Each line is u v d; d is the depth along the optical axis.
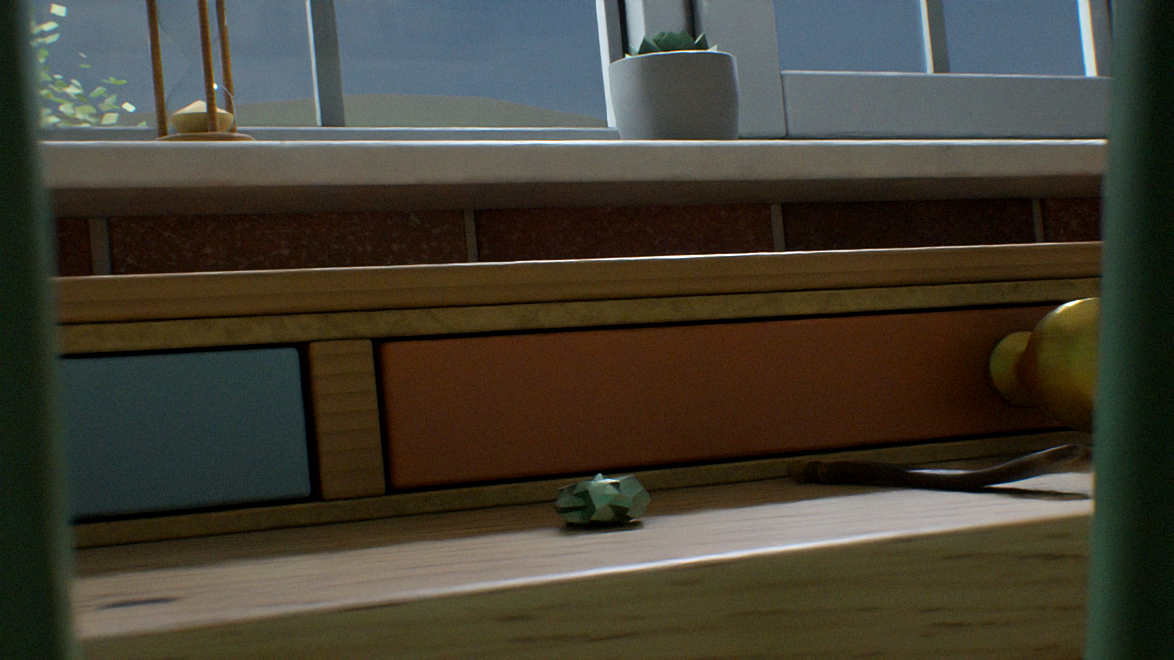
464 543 0.267
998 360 0.385
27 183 0.056
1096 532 0.096
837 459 0.343
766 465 0.360
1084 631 0.252
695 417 0.354
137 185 0.924
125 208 1.024
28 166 0.057
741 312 0.361
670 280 0.354
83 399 0.302
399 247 1.145
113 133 1.144
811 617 0.232
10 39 0.055
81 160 0.910
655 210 1.230
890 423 0.375
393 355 0.327
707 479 0.354
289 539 0.293
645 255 1.224
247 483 0.313
